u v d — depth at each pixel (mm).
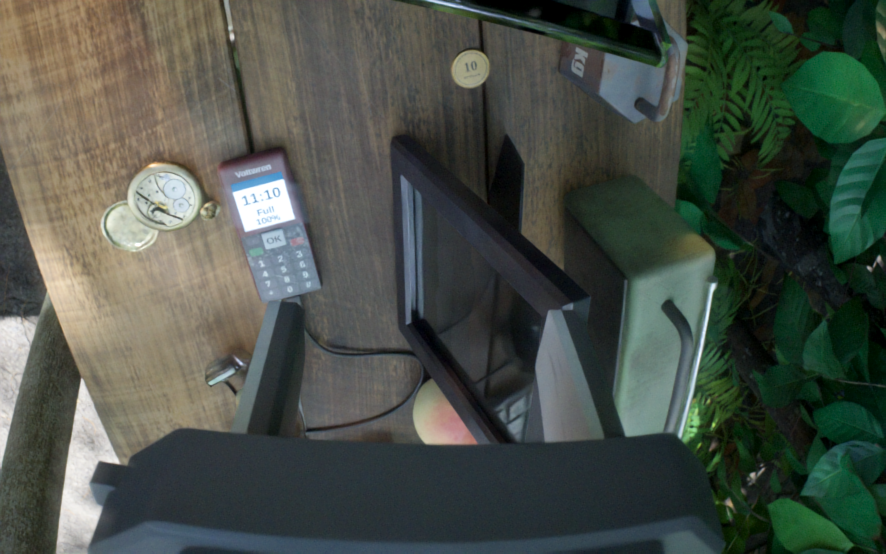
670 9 471
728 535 1551
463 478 108
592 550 92
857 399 890
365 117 481
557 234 534
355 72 469
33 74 447
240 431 134
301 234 494
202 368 550
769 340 1730
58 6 432
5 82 447
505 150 489
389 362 566
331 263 523
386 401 583
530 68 479
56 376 582
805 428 1162
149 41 447
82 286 511
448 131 491
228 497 106
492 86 481
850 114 646
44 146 467
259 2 445
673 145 515
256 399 143
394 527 100
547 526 96
